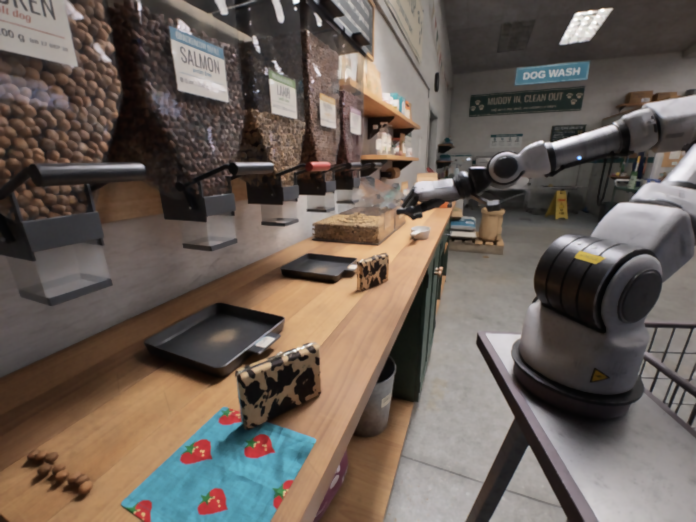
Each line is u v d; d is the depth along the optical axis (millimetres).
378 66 2295
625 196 5775
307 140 842
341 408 452
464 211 7977
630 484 328
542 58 7049
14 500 324
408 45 3118
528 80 5260
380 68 2344
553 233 5344
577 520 307
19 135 293
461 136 8489
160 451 385
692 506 302
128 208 690
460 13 5546
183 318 733
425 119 4577
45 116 307
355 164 883
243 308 721
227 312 743
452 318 2467
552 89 7401
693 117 494
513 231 5553
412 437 1393
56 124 317
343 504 1048
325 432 411
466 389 1684
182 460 371
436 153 6238
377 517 1005
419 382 1460
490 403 1580
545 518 1049
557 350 435
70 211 337
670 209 398
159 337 616
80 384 508
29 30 283
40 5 287
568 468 349
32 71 293
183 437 405
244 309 720
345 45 1046
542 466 378
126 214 687
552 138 7681
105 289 682
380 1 2108
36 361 571
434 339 2177
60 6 302
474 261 3891
